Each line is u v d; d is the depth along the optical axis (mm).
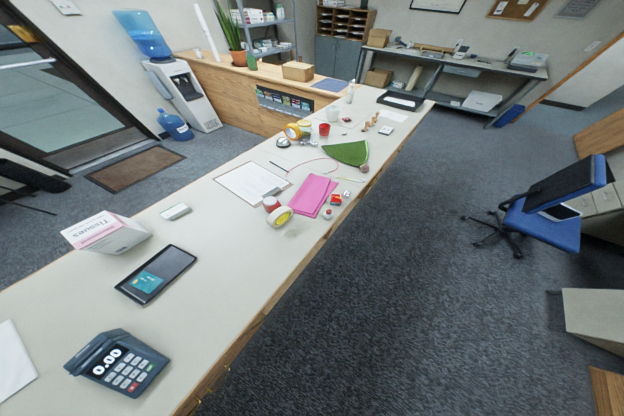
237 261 606
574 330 1123
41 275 554
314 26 3311
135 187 1908
